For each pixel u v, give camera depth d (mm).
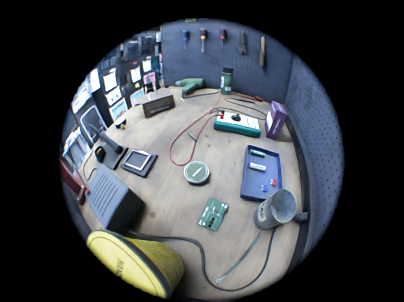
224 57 513
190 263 172
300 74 265
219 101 582
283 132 443
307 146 310
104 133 297
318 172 214
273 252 167
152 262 72
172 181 298
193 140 388
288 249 158
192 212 250
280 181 277
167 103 497
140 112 531
